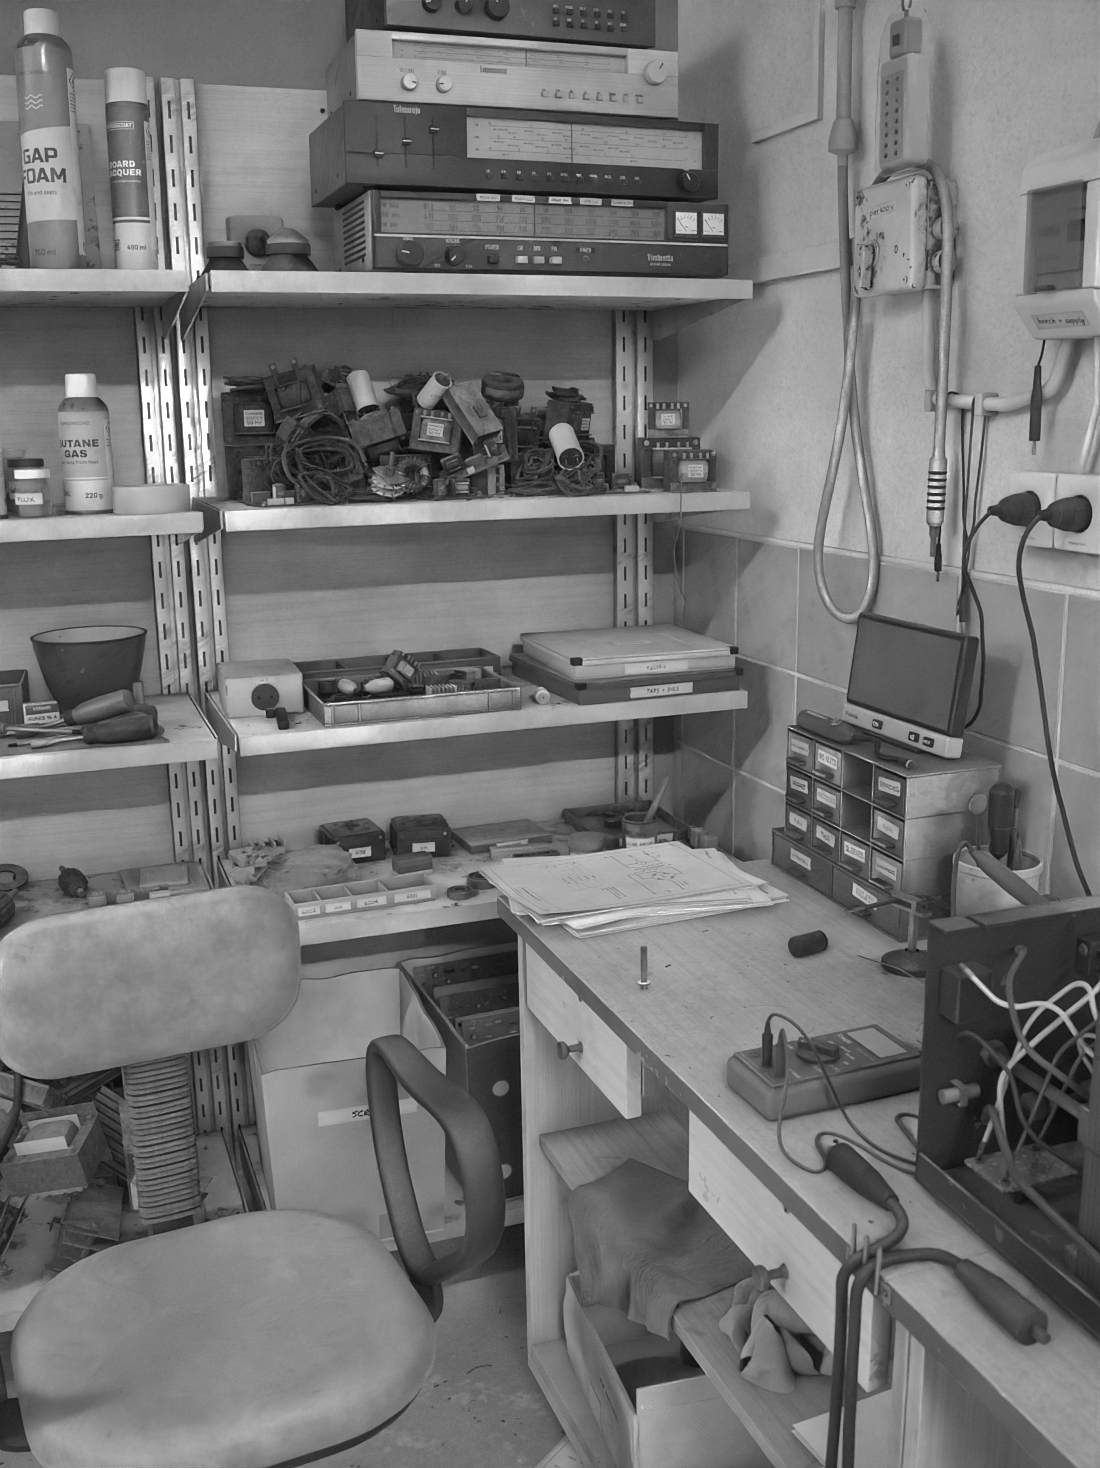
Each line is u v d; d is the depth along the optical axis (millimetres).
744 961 1630
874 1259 1037
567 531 2511
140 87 1857
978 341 1751
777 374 2223
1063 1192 1114
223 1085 2479
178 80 2132
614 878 1845
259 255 2198
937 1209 1116
